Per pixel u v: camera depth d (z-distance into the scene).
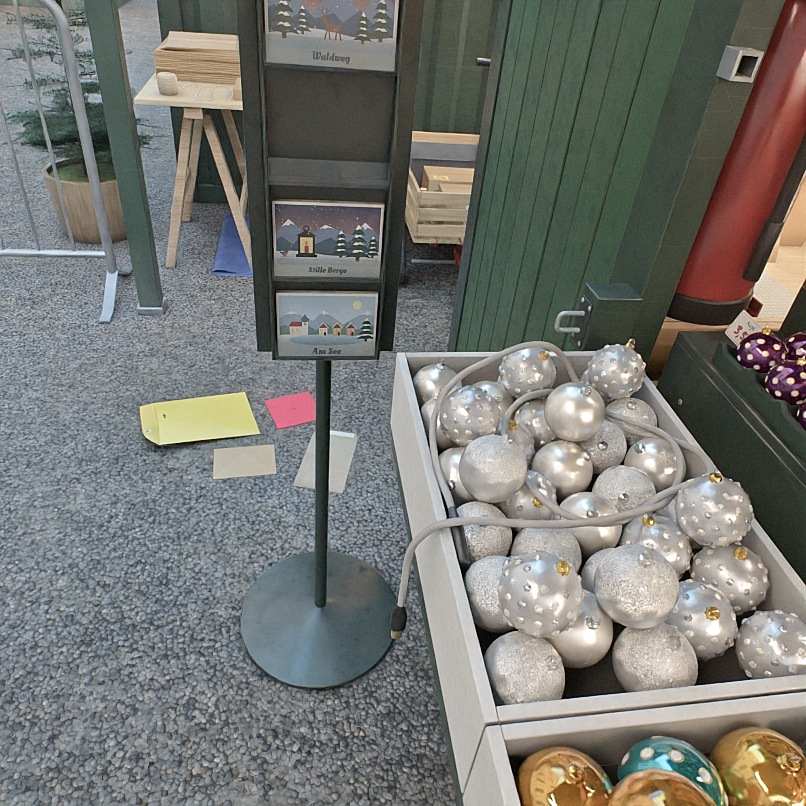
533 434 0.610
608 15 0.776
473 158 3.410
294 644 1.466
